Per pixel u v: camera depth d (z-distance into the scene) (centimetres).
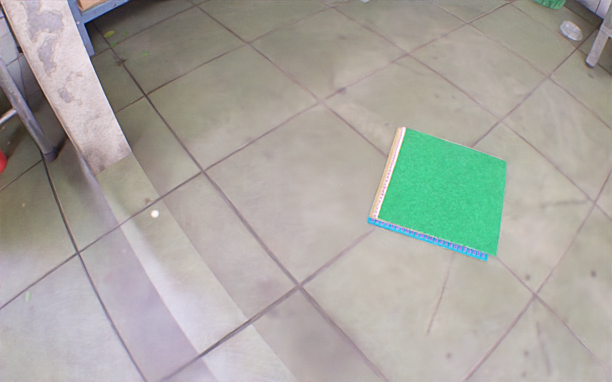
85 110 66.9
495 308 61.0
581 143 82.3
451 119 86.0
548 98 91.3
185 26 109.4
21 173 79.3
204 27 108.5
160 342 58.8
